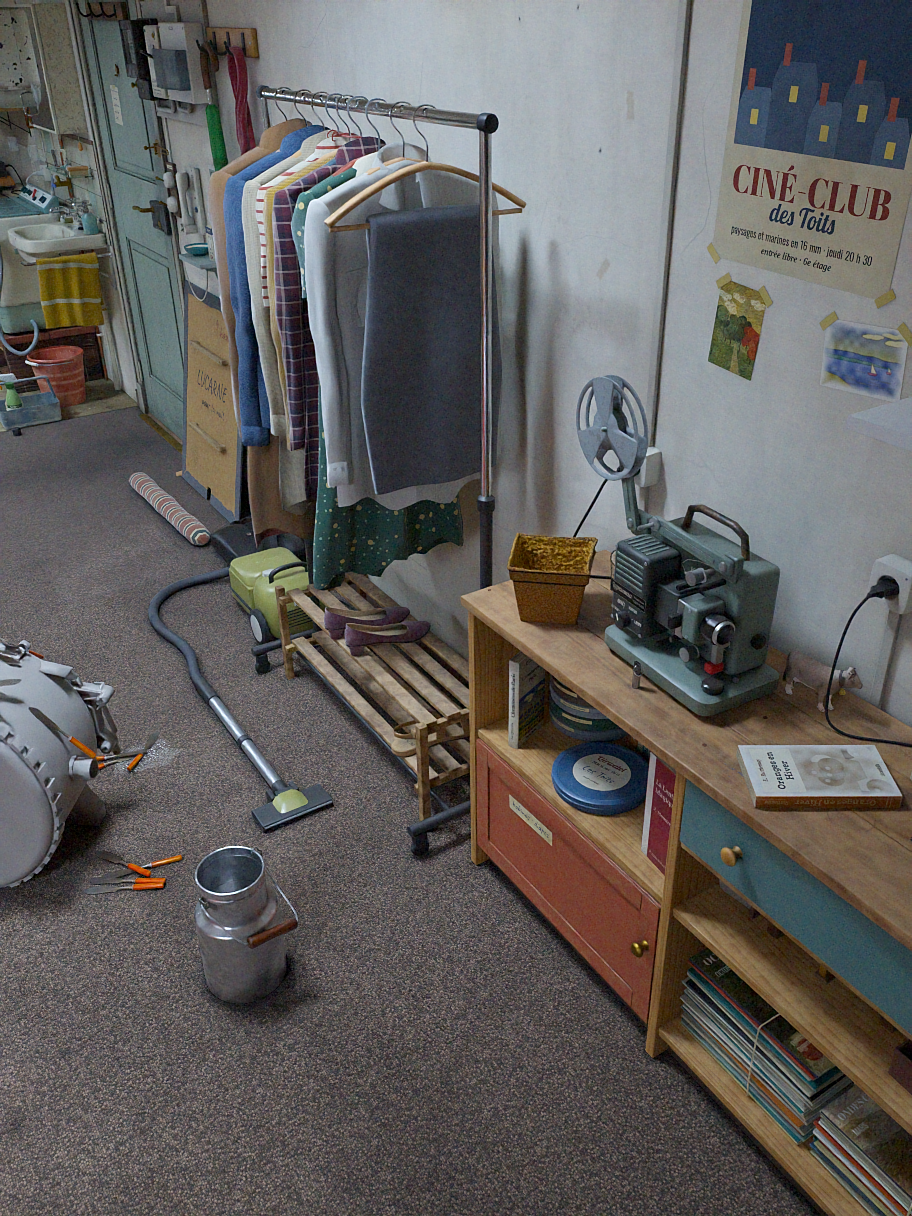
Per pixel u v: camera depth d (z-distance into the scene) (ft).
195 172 12.190
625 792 6.635
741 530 5.560
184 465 14.704
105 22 13.591
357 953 7.330
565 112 6.591
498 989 7.041
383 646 8.969
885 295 5.028
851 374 5.317
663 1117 6.222
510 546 8.636
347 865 8.079
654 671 5.859
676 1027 6.431
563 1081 6.438
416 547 8.490
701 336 6.132
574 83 6.449
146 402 17.109
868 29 4.733
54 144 17.376
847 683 5.548
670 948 6.099
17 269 17.310
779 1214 5.724
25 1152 6.112
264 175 7.344
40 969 7.265
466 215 6.670
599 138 6.397
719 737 5.520
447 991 7.035
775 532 6.069
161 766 9.179
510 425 8.126
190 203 12.567
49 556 12.757
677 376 6.396
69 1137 6.186
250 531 12.519
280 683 10.271
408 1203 5.807
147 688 10.238
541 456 7.884
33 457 15.595
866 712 5.691
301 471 8.469
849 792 5.017
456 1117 6.244
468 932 7.476
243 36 10.060
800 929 4.988
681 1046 6.315
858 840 4.832
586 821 6.549
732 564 5.387
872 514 5.454
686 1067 6.471
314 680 10.306
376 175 6.605
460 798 8.735
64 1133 6.208
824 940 4.866
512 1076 6.473
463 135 7.583
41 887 7.942
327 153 7.204
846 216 5.090
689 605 5.540
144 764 9.208
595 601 6.794
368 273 6.596
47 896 7.860
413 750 8.514
